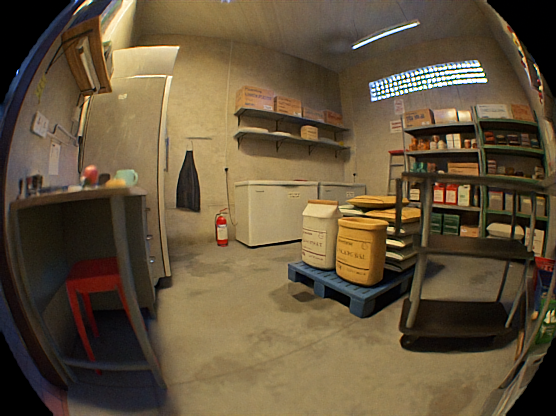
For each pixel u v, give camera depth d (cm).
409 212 141.0
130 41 166.0
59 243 70.9
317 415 52.0
